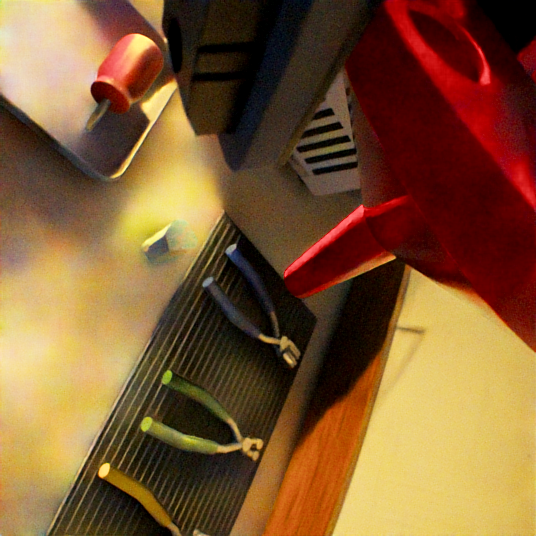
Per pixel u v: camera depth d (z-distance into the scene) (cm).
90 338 30.5
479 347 44.2
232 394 40.2
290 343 44.9
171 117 36.2
